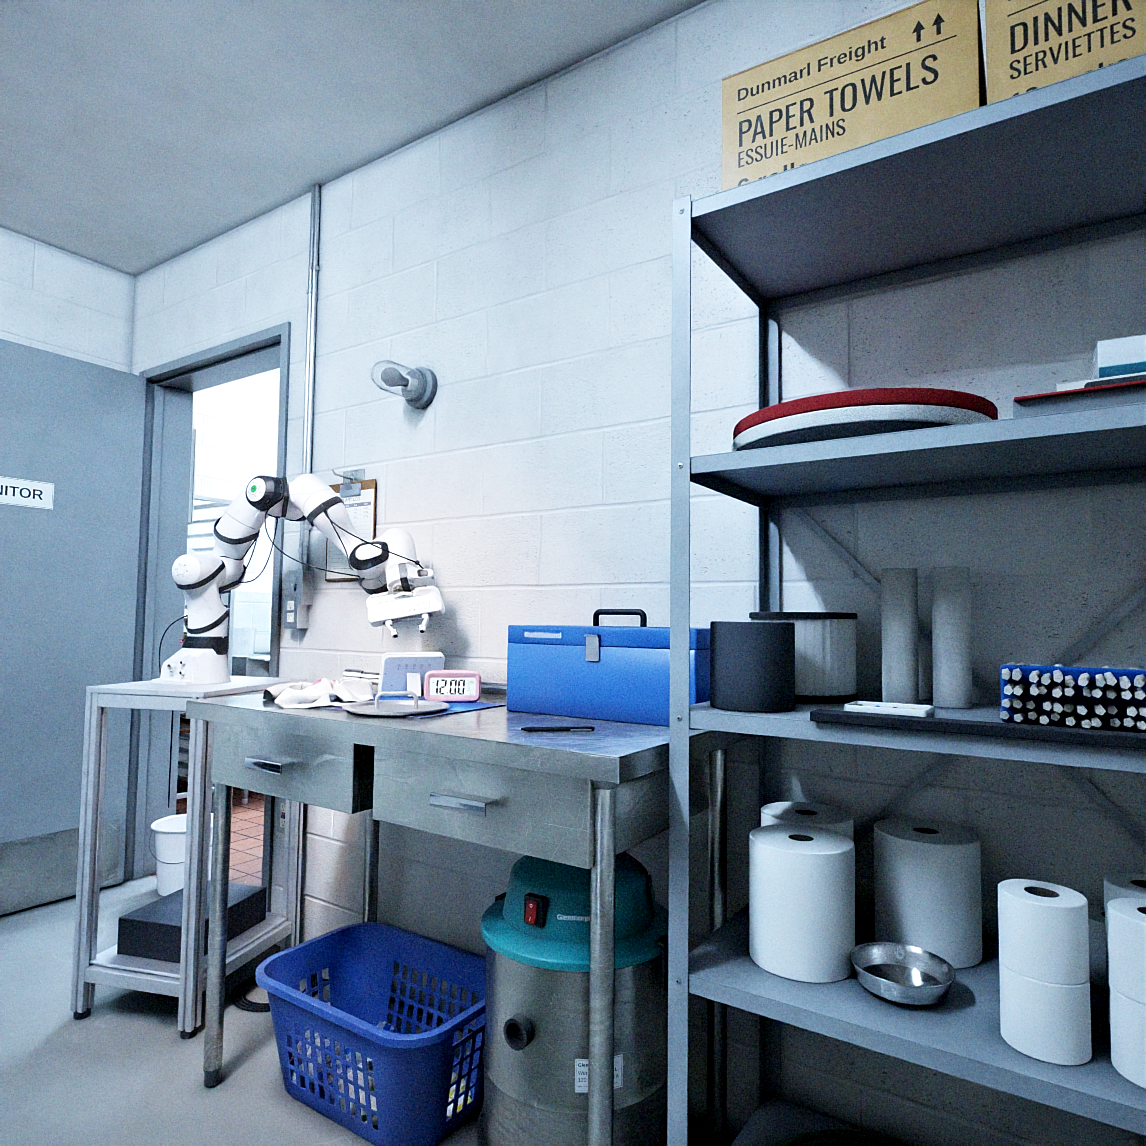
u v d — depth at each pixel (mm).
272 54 1993
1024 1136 1324
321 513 2116
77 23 1896
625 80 1920
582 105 1992
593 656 1538
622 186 1907
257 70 2052
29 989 2192
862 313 1558
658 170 1850
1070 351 1350
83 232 2937
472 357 2163
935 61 1143
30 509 2800
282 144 2373
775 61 1278
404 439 2302
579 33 1908
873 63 1192
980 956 1252
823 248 1423
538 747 1212
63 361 2903
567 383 1969
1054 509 1351
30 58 2018
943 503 1453
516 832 1261
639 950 1330
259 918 2321
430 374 2223
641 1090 1324
